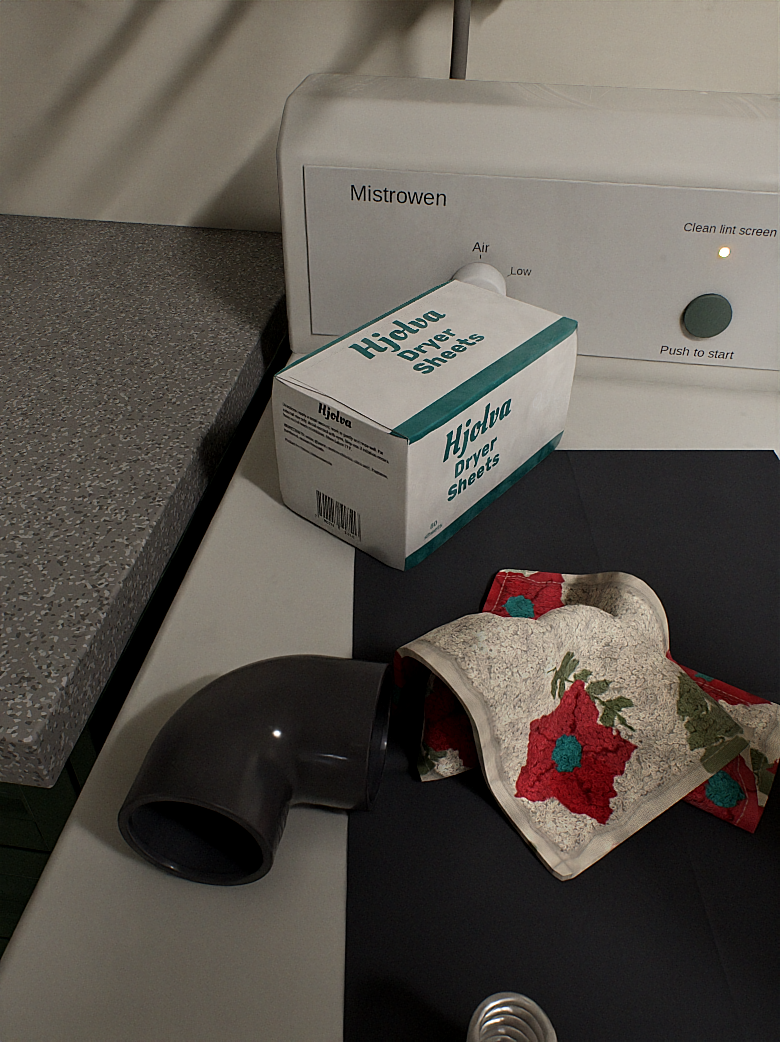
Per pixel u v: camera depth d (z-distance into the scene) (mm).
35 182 874
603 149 550
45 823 523
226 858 338
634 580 408
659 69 730
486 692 330
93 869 340
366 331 501
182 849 339
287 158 571
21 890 595
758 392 627
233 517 510
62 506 524
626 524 508
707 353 614
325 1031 296
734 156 541
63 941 319
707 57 719
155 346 681
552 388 520
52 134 840
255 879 326
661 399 618
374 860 344
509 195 564
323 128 570
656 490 534
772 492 533
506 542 494
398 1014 300
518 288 603
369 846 349
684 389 629
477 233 583
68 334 694
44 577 476
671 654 430
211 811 354
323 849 348
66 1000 303
